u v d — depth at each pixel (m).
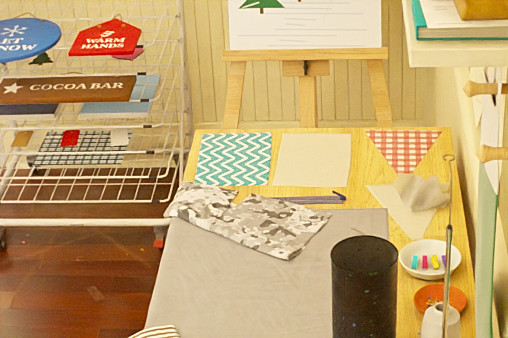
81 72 3.598
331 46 3.042
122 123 3.833
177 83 3.746
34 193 3.767
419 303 1.900
